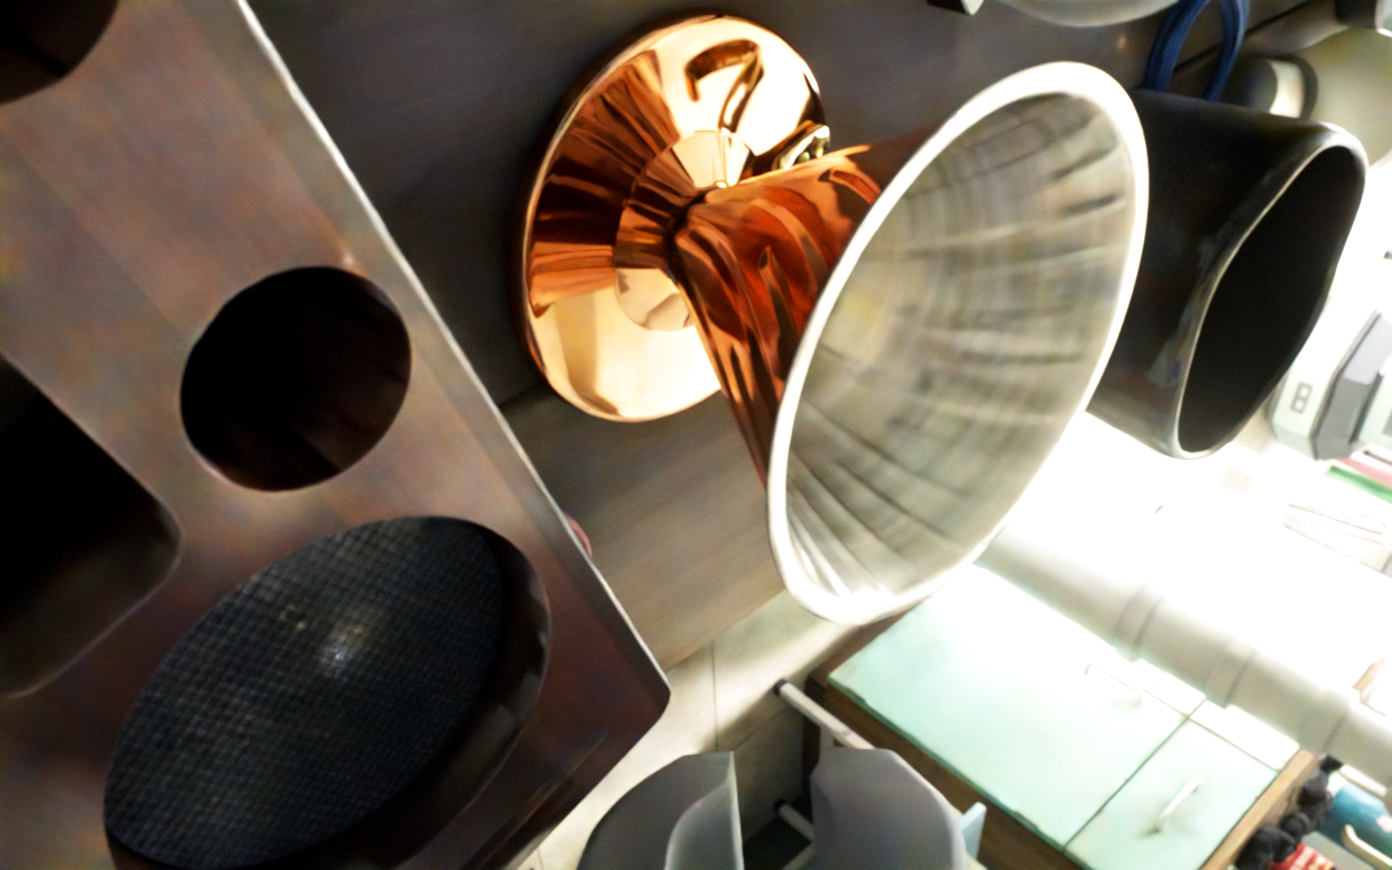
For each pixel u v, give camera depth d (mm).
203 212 124
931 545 275
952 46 336
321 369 164
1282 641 2246
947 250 278
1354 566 3051
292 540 151
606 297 279
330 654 180
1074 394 282
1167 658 1888
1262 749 2051
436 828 201
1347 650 2222
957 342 286
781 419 199
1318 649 2227
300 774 187
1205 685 1853
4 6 123
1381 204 3486
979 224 271
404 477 159
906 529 275
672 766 266
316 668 180
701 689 2049
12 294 114
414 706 199
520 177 253
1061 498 2599
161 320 126
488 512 173
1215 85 449
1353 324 3336
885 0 308
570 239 263
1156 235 334
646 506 335
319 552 170
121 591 142
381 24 216
